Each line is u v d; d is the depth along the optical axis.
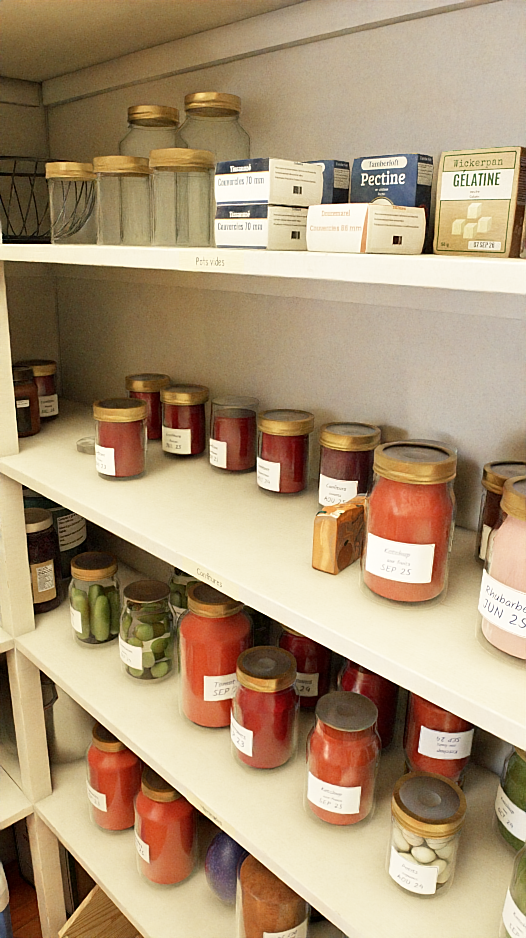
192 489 0.899
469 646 0.557
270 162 0.605
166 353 1.138
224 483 0.924
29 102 1.213
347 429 0.817
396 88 0.747
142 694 0.969
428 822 0.632
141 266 0.663
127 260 0.677
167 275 1.064
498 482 0.657
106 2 0.798
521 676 0.518
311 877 0.688
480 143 0.693
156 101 1.031
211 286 0.997
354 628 0.581
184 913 1.008
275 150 0.887
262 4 0.798
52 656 1.051
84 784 1.252
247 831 0.743
